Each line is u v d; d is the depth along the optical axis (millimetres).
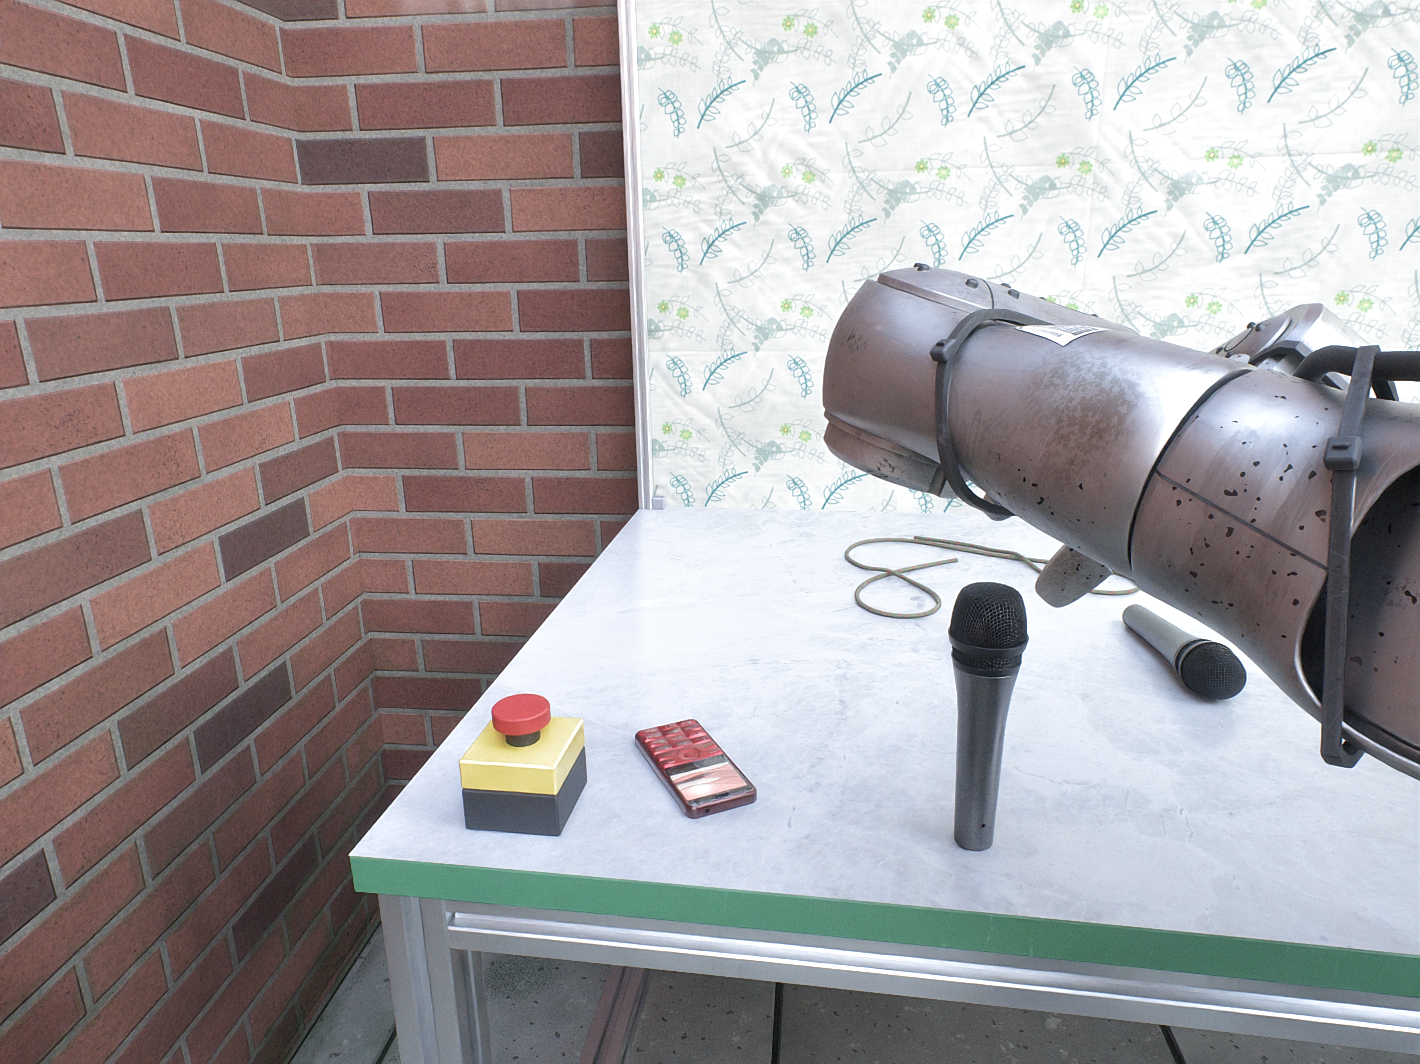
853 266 1279
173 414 1142
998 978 577
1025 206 1223
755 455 1378
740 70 1230
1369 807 644
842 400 323
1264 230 1188
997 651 549
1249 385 228
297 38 1372
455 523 1569
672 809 654
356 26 1358
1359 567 210
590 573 1135
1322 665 214
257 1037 1340
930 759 711
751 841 617
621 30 1221
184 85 1156
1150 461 235
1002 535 1251
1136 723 759
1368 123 1138
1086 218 1216
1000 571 1114
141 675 1095
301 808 1441
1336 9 1110
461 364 1487
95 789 1029
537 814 623
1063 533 263
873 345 306
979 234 1242
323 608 1494
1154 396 238
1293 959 526
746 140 1254
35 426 943
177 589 1153
